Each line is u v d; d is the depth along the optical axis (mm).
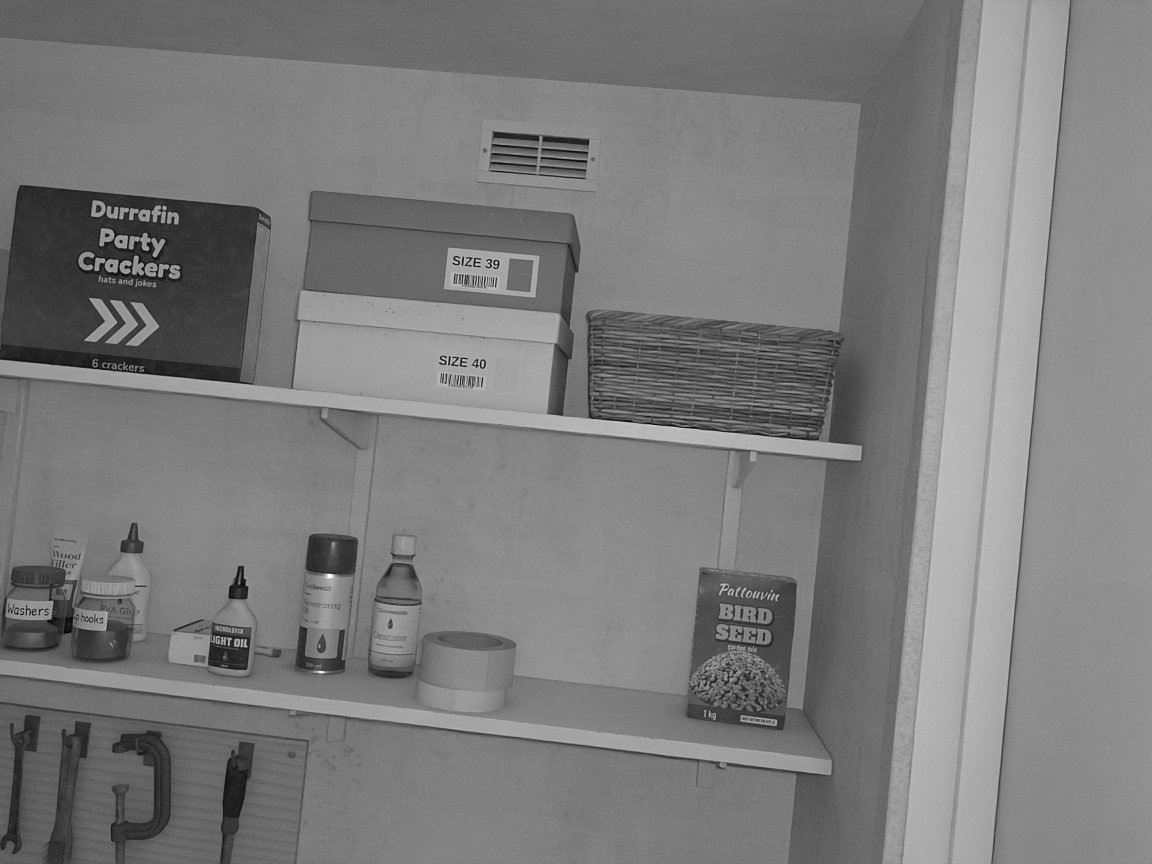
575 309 1445
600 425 1198
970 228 882
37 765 1465
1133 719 646
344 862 1445
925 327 911
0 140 1509
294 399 1223
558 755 1429
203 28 1395
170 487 1477
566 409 1442
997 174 881
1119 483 696
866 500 1144
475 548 1445
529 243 1222
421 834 1438
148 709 1470
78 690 1477
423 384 1223
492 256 1223
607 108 1451
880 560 1052
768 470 1421
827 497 1381
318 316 1232
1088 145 805
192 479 1475
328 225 1234
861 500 1169
